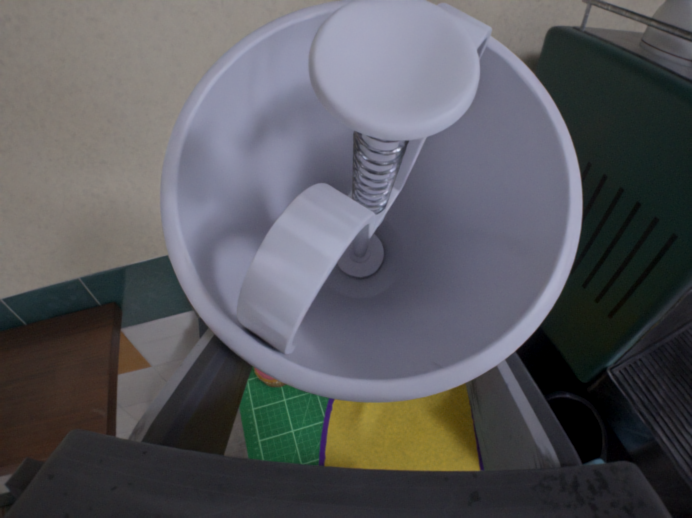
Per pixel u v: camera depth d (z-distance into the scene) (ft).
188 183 0.318
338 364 0.325
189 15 1.095
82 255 1.600
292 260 0.214
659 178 0.986
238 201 0.446
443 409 1.724
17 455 1.255
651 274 1.090
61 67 1.042
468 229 0.523
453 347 0.326
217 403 0.282
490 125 0.393
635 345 1.269
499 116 0.371
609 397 1.388
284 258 0.215
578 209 0.291
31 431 1.335
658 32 0.979
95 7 0.962
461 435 1.632
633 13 0.946
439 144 0.502
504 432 0.261
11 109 1.056
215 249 0.359
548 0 1.435
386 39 0.165
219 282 0.328
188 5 1.071
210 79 0.307
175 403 0.235
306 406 1.736
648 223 1.064
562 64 1.222
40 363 1.572
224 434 0.297
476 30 0.240
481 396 0.321
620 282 1.227
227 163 0.396
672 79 0.878
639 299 1.156
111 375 1.584
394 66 0.165
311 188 0.238
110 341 1.683
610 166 1.157
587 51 1.104
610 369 1.423
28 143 1.163
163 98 1.263
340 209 0.233
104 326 1.741
